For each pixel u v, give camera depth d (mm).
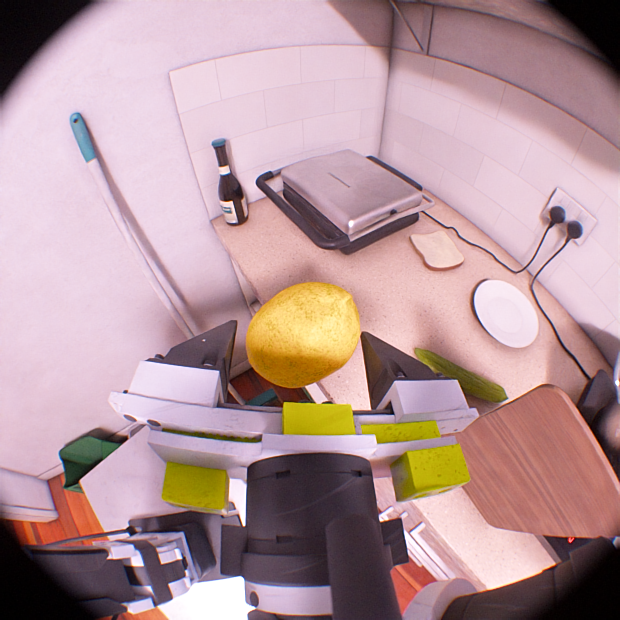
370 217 517
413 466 100
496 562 248
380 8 412
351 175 592
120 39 234
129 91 330
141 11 211
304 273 569
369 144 784
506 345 470
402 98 621
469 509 312
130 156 432
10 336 439
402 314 513
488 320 491
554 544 203
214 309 946
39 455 767
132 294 679
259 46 401
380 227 569
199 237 702
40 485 815
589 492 118
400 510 544
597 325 436
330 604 51
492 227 623
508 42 290
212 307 932
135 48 268
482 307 506
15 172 261
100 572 112
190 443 95
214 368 128
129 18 209
